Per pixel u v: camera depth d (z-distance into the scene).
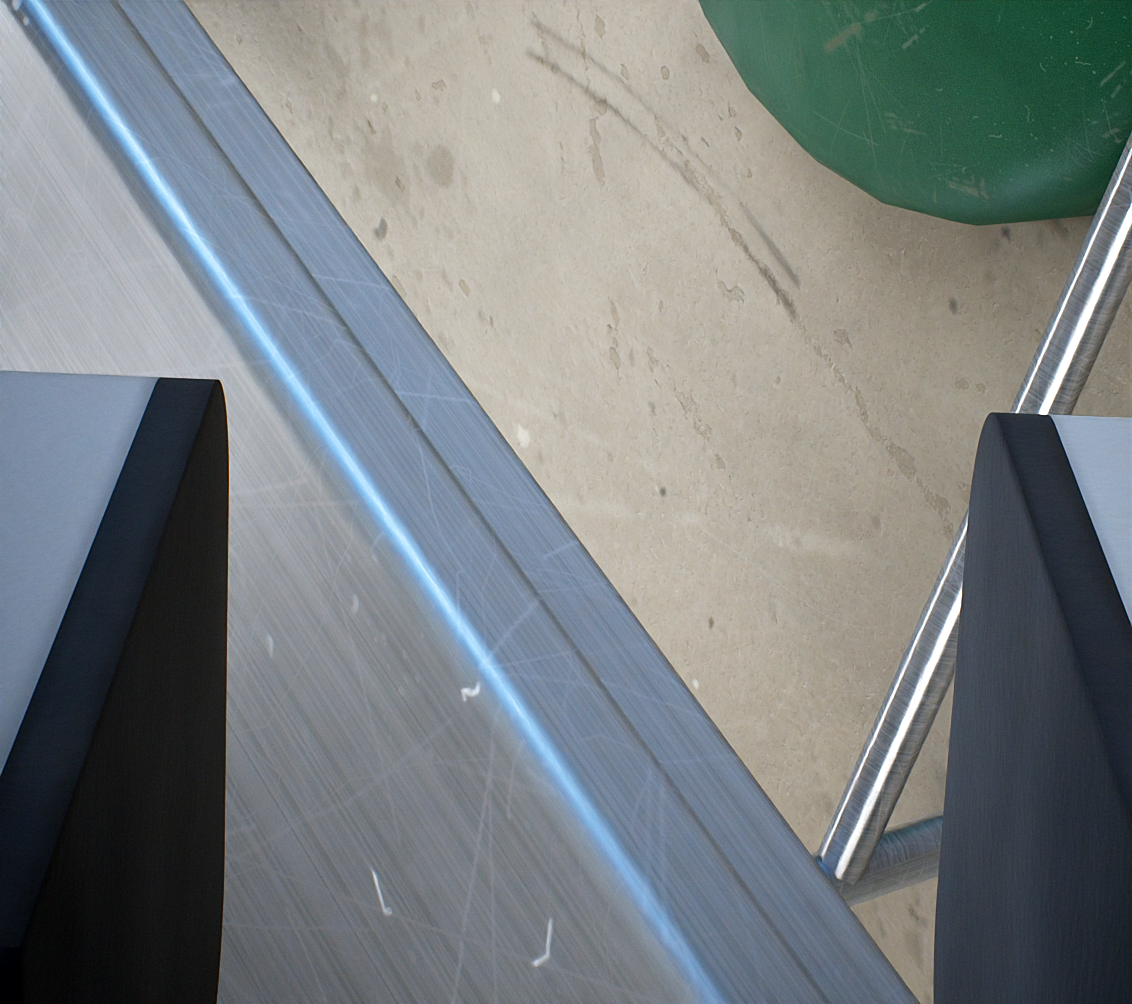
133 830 0.080
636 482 1.524
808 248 1.404
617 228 1.519
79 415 0.092
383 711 0.292
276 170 0.368
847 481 1.395
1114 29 1.150
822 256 1.396
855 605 1.398
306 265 0.355
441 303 1.652
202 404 0.093
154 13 0.387
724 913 0.264
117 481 0.087
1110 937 0.073
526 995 0.277
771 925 0.266
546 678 0.281
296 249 0.357
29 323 0.346
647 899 0.264
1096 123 1.172
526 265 1.585
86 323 0.335
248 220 0.322
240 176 0.329
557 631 0.287
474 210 1.619
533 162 1.572
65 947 0.070
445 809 0.285
